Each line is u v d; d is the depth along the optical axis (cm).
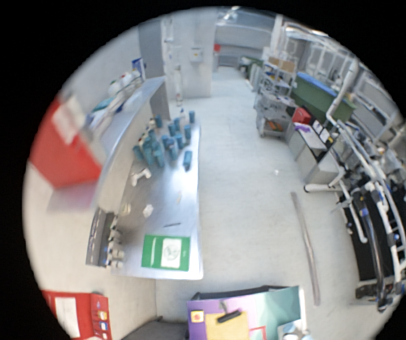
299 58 536.1
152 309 122.8
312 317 136.9
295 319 79.2
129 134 100.0
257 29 391.7
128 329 70.1
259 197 212.5
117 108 56.5
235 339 71.8
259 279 160.6
